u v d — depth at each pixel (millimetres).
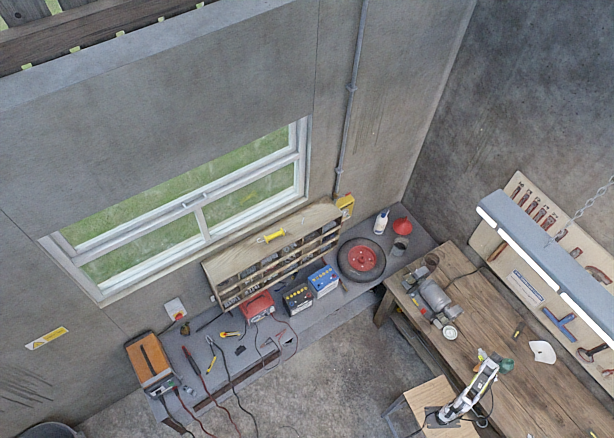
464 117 2901
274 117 2221
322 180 2963
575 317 2854
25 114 1524
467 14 2480
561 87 2246
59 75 1557
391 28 2216
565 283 1687
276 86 2069
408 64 2522
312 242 3105
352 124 2658
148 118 1809
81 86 1557
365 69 2341
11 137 1558
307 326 3427
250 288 3108
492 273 3372
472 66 2659
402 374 4006
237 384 3774
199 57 1727
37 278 2161
